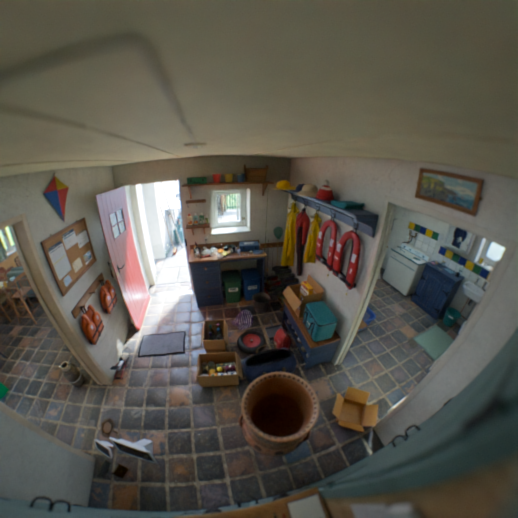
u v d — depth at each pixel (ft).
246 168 8.466
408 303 10.215
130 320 8.462
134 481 2.673
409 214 11.439
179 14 0.312
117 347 6.602
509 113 0.398
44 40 0.208
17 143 0.879
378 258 4.882
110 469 2.746
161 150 4.185
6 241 8.644
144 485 2.658
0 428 1.041
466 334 2.317
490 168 1.521
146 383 5.778
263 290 10.609
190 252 9.659
